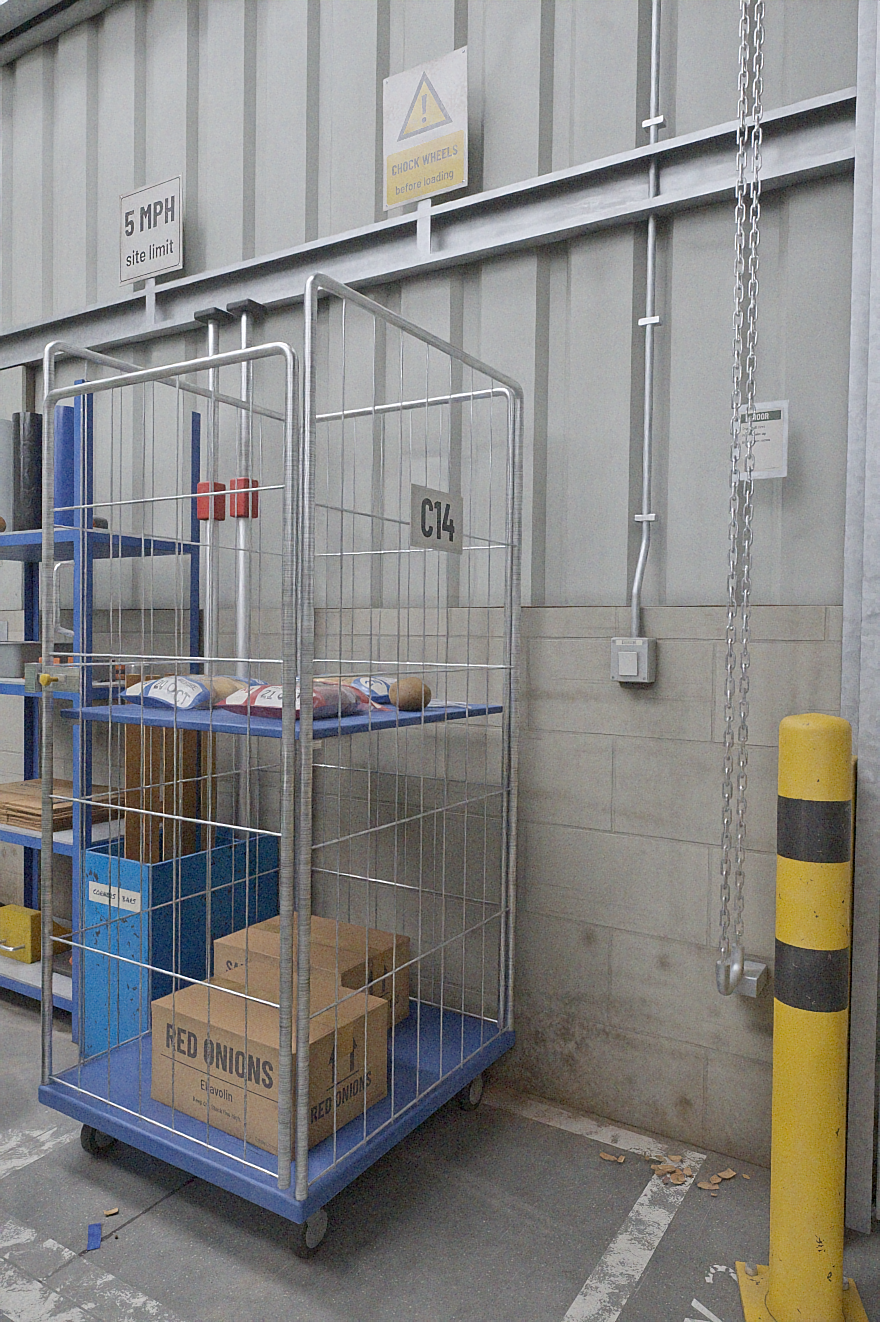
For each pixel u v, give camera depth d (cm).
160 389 294.3
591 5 213.5
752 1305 149.8
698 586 202.1
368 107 248.3
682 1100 199.7
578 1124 206.5
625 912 206.1
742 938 192.3
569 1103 214.2
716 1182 184.6
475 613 225.9
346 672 247.8
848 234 184.7
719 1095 195.4
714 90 198.6
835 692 181.8
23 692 254.1
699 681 196.3
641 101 208.4
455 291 235.7
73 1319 145.9
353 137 251.2
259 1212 173.6
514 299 225.4
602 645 208.1
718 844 194.7
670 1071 201.0
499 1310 149.2
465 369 236.4
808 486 189.5
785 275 191.9
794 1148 145.0
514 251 224.9
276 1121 162.5
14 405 326.6
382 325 249.3
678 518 204.3
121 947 226.7
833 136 185.5
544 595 225.3
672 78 205.2
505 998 216.9
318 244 251.3
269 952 210.5
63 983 254.8
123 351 303.6
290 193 263.7
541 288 222.6
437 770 232.5
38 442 281.5
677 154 202.6
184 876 229.3
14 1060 233.6
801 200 189.4
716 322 199.1
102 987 230.9
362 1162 163.7
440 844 232.4
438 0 235.9
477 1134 201.9
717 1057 195.5
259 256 263.0
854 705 179.4
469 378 235.8
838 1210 144.4
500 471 228.2
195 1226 169.2
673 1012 200.5
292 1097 160.5
